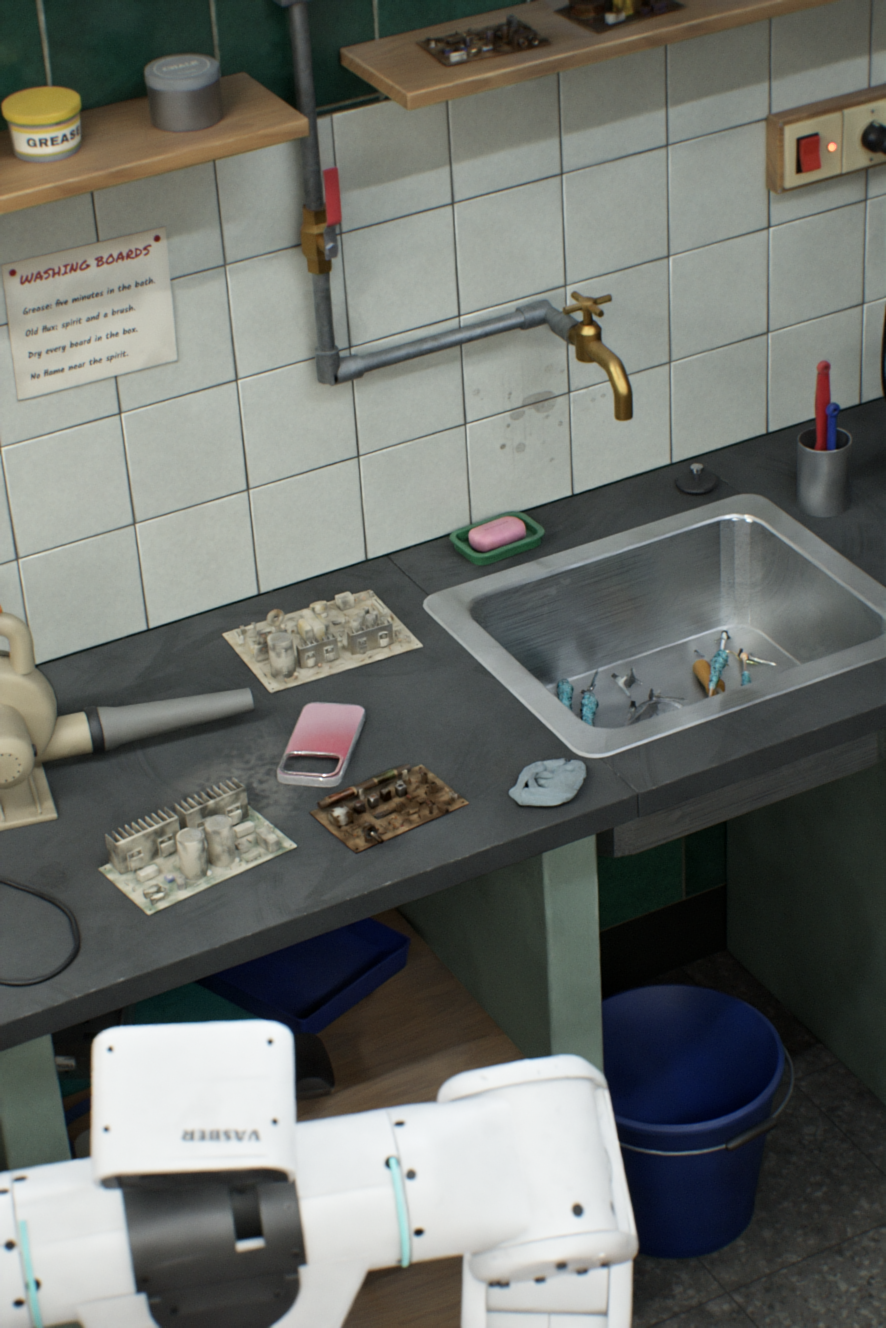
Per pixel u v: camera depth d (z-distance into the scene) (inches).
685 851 167.20
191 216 132.42
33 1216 73.78
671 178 144.13
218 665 139.03
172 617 142.36
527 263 142.44
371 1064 139.40
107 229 130.72
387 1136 75.28
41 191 120.97
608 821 128.39
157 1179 71.18
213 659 139.49
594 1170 77.26
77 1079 139.61
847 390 156.22
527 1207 76.27
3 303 130.00
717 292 148.88
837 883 157.53
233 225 133.67
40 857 126.92
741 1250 151.81
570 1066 77.78
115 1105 71.25
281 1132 71.05
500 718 133.92
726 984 169.89
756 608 150.31
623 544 146.11
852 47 145.61
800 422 155.82
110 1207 73.96
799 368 153.89
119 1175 71.28
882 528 146.17
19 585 137.35
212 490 139.98
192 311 134.79
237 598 143.67
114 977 119.69
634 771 129.81
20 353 131.42
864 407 156.85
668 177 144.12
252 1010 142.59
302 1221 74.12
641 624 148.69
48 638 139.52
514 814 127.61
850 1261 150.71
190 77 123.80
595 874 131.83
